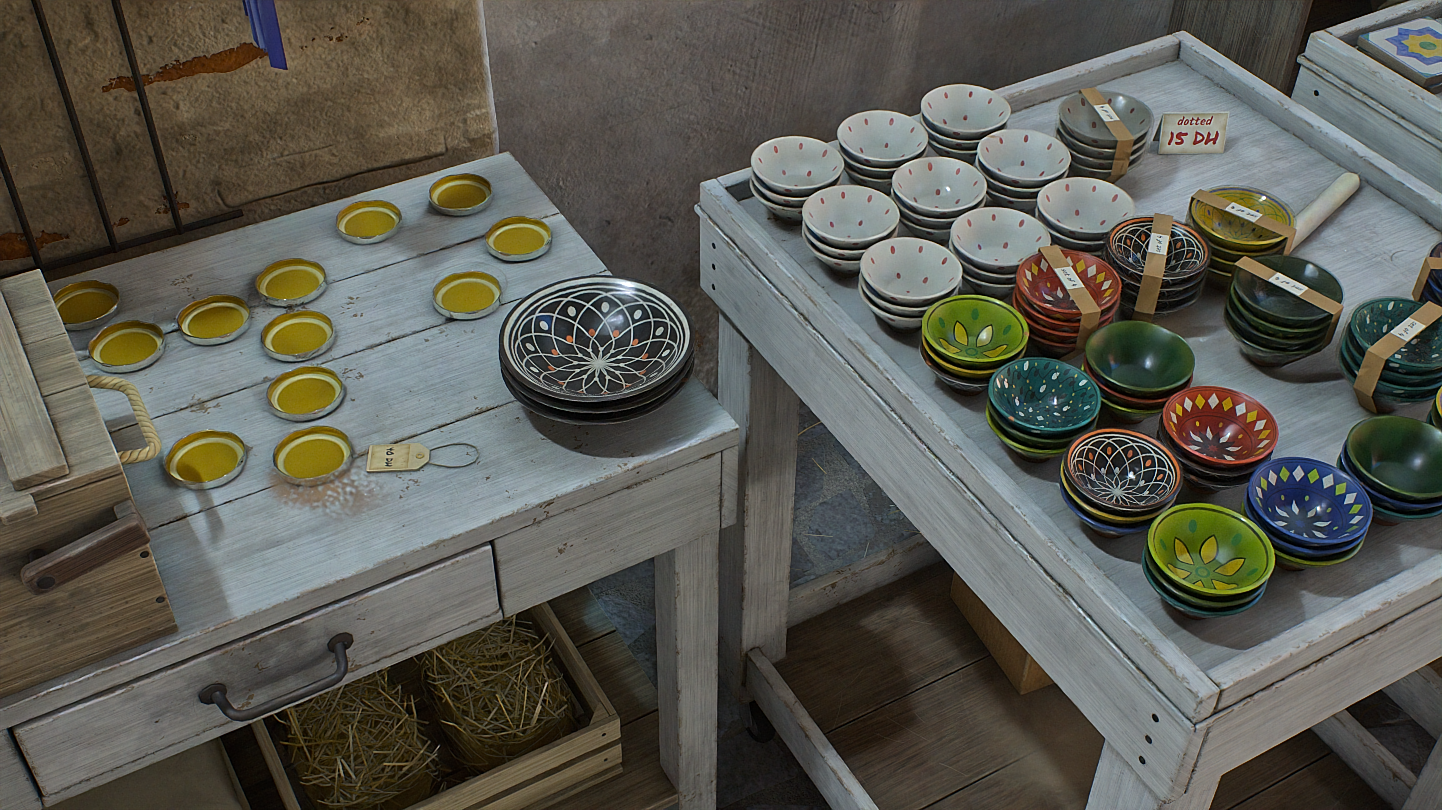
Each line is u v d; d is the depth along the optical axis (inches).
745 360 61.74
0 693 45.63
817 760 70.07
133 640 46.96
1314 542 43.46
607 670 73.30
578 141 80.14
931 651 76.09
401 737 67.29
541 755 65.31
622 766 69.41
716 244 59.12
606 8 76.02
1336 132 61.55
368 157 66.93
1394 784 69.43
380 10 63.31
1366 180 60.55
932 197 57.22
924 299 51.27
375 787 65.36
